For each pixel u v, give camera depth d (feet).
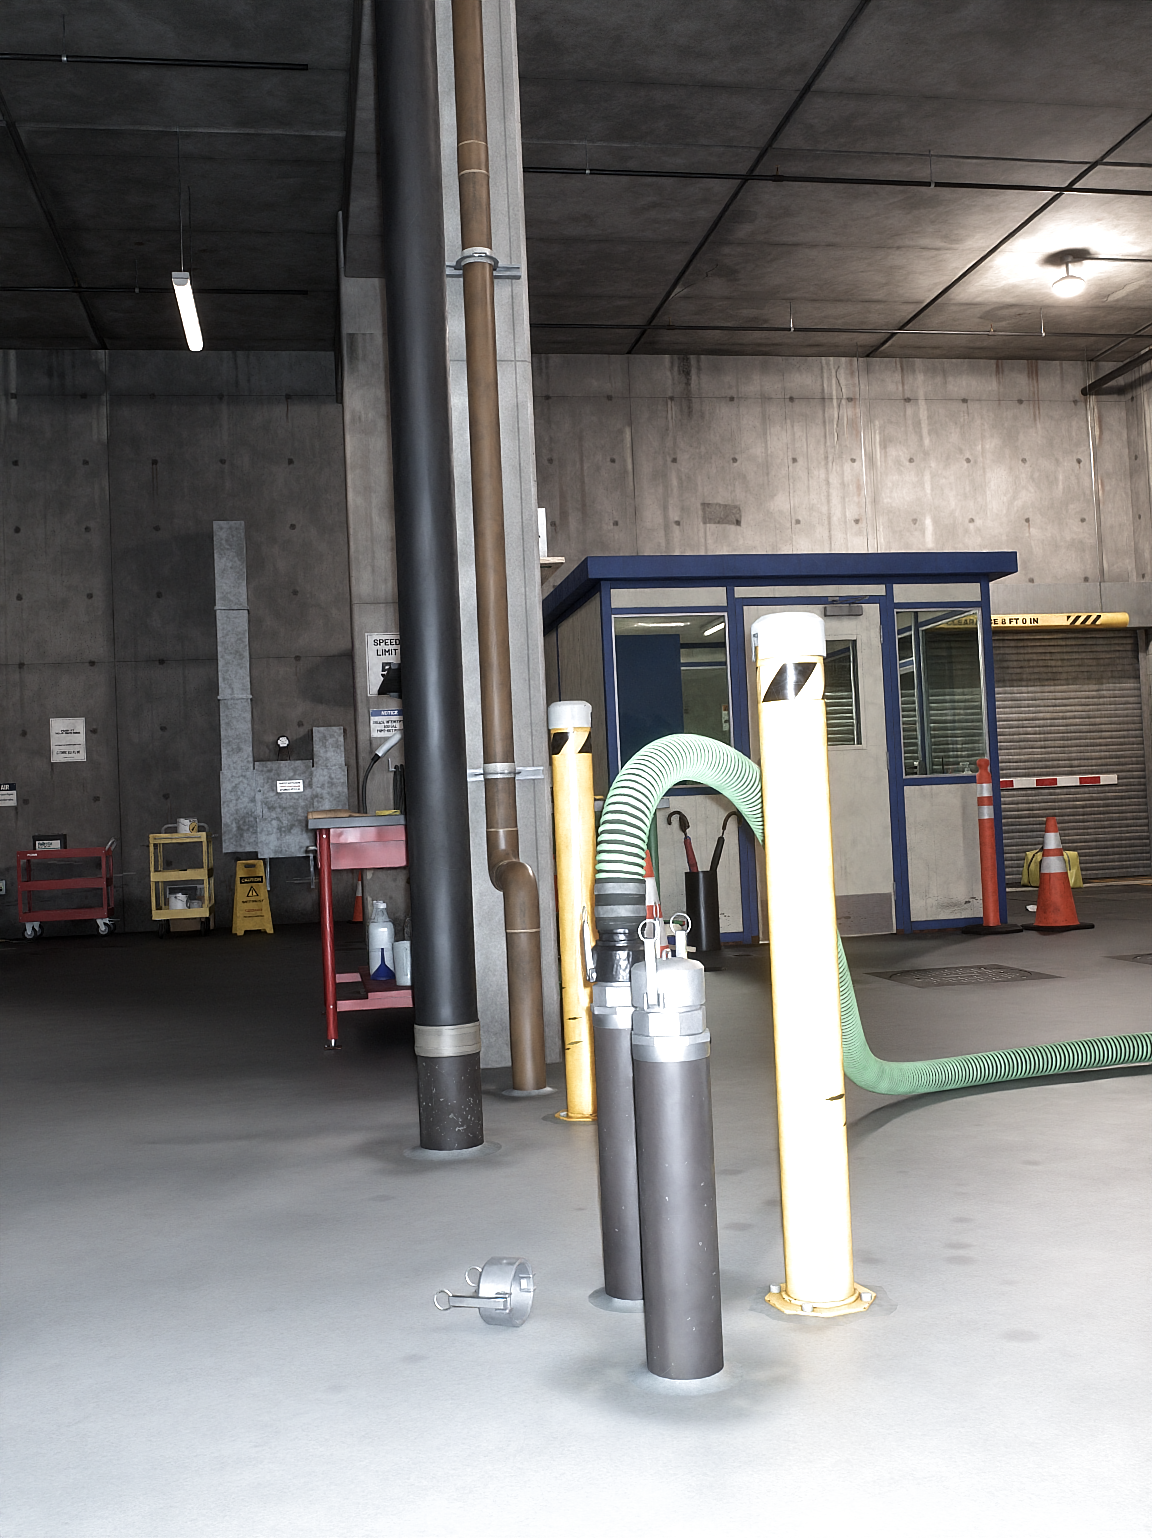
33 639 43.353
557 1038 16.704
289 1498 6.032
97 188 33.022
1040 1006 19.375
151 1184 11.658
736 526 47.273
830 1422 6.549
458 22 16.499
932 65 29.169
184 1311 8.490
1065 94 30.594
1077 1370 7.000
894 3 26.823
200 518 44.338
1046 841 30.757
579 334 44.677
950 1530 5.509
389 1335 7.946
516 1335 7.861
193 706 44.084
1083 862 48.636
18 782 43.119
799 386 47.839
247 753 43.215
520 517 16.850
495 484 16.333
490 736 16.228
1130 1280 8.265
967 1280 8.414
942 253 39.363
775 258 39.233
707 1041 7.192
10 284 38.475
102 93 28.797
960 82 29.912
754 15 27.060
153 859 39.888
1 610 43.226
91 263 37.336
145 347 43.987
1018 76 29.749
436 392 12.456
